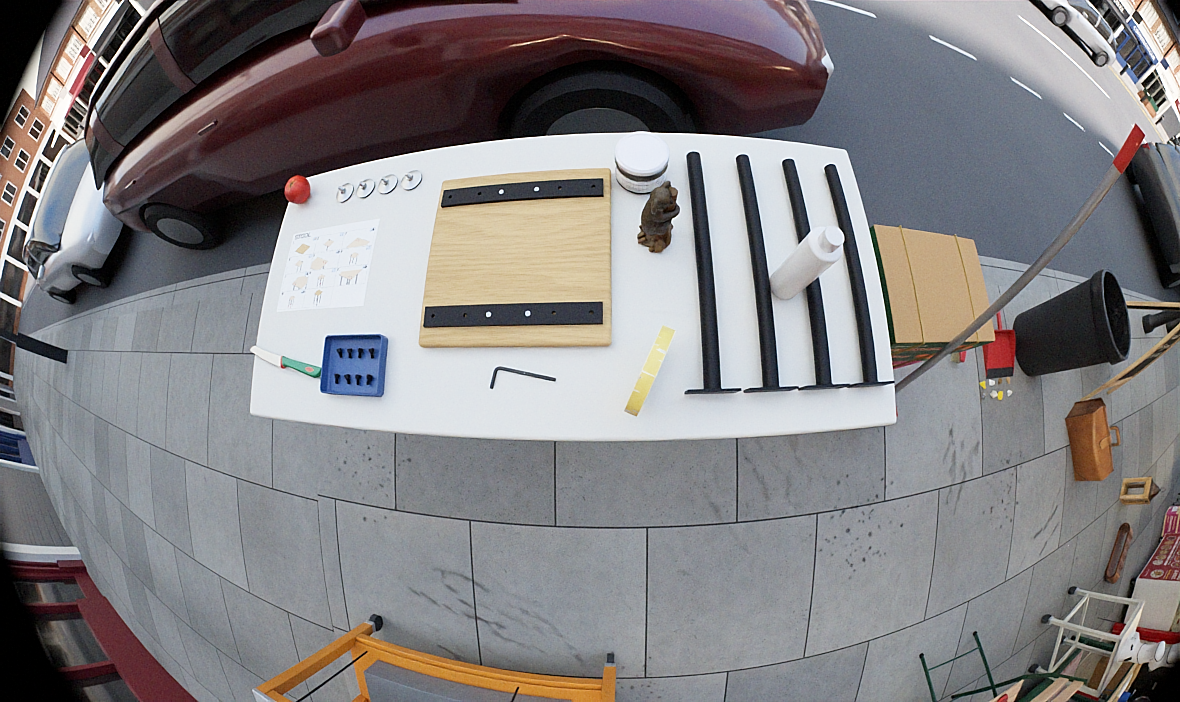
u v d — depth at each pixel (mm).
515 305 585
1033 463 1189
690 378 581
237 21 597
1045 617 936
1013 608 1022
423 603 1185
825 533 1208
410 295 620
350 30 624
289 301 628
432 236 623
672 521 1242
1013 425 1239
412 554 1227
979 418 1260
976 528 1156
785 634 1130
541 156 669
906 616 1101
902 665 1042
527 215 623
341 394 571
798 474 1259
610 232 616
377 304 619
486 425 574
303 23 736
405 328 608
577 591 1197
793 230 627
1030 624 969
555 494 1271
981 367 1306
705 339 568
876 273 609
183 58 587
